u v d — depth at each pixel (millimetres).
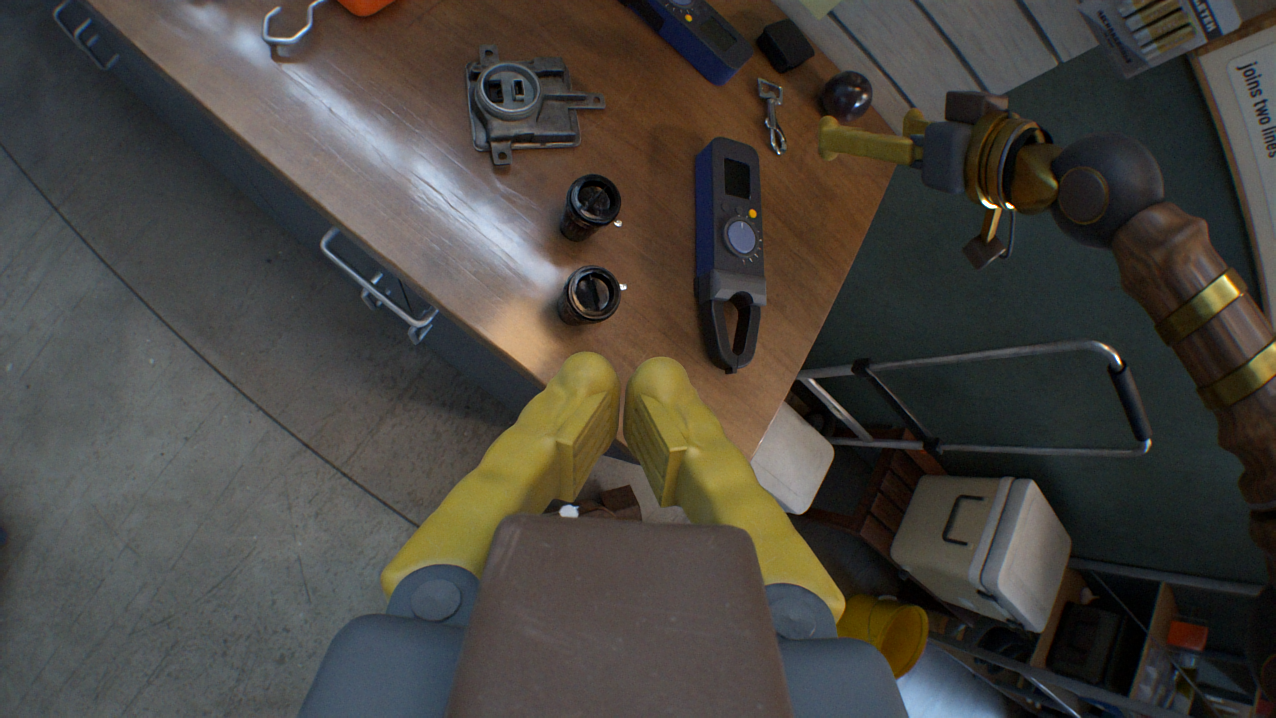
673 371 147
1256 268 376
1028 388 894
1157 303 188
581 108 431
